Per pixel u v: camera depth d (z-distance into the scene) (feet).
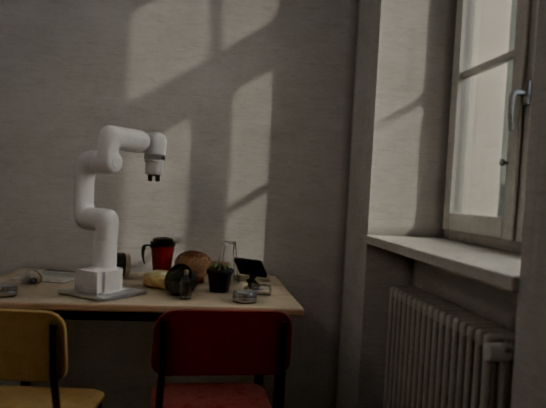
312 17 8.477
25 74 7.975
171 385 6.328
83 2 8.036
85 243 8.185
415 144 7.584
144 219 8.281
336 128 8.600
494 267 4.464
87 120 8.114
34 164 8.044
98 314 6.042
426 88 7.570
